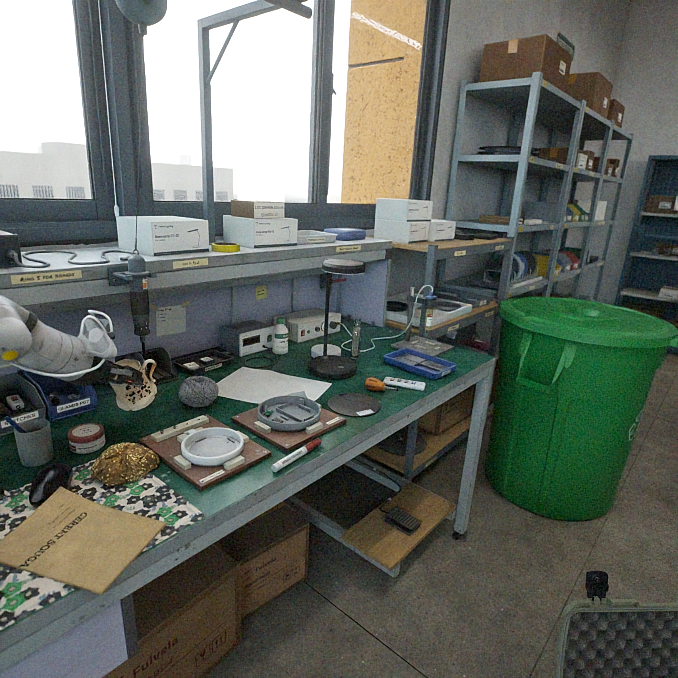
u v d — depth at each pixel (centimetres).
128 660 105.7
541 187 374.9
